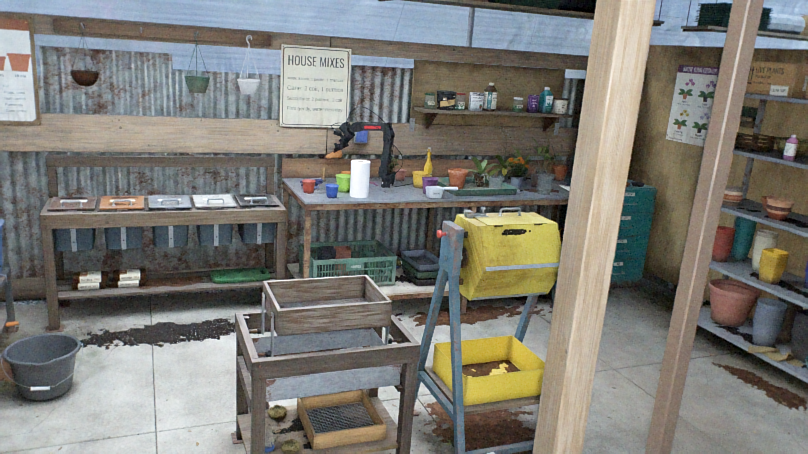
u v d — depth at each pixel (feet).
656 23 16.754
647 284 18.654
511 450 9.663
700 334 15.382
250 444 8.694
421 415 11.125
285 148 15.450
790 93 12.866
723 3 17.460
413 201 14.264
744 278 13.726
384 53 15.678
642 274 18.334
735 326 14.729
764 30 18.142
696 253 5.477
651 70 18.267
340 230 16.928
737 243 14.877
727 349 14.660
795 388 13.059
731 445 10.903
